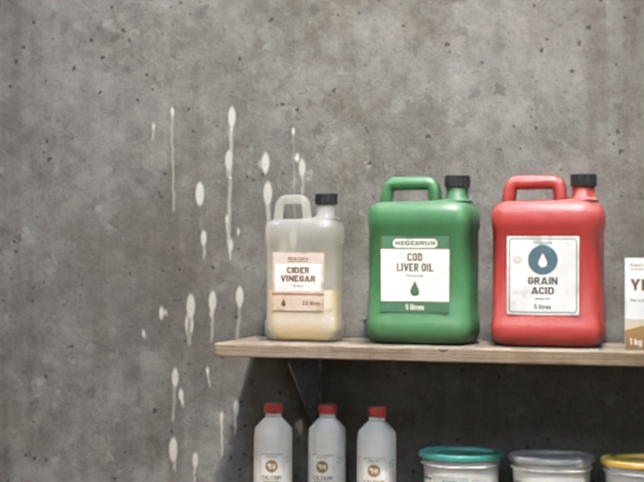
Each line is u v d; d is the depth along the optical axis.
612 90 2.549
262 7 2.718
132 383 2.777
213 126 2.741
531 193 2.584
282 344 2.451
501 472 2.592
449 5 2.626
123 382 2.782
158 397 2.763
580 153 2.562
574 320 2.375
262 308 2.711
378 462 2.497
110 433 2.788
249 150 2.722
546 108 2.579
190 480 2.744
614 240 2.545
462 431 2.611
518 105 2.592
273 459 2.546
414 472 2.633
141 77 2.780
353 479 2.662
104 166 2.798
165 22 2.768
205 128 2.745
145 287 2.773
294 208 2.698
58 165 2.823
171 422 2.756
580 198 2.410
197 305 2.745
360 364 2.661
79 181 2.811
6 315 2.848
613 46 2.550
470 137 2.613
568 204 2.382
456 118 2.620
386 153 2.653
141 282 2.775
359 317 2.663
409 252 2.450
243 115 2.726
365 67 2.665
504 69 2.599
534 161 2.583
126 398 2.780
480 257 2.606
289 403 2.696
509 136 2.595
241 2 2.729
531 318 2.396
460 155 2.618
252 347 2.462
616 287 2.543
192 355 2.746
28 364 2.834
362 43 2.667
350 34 2.674
